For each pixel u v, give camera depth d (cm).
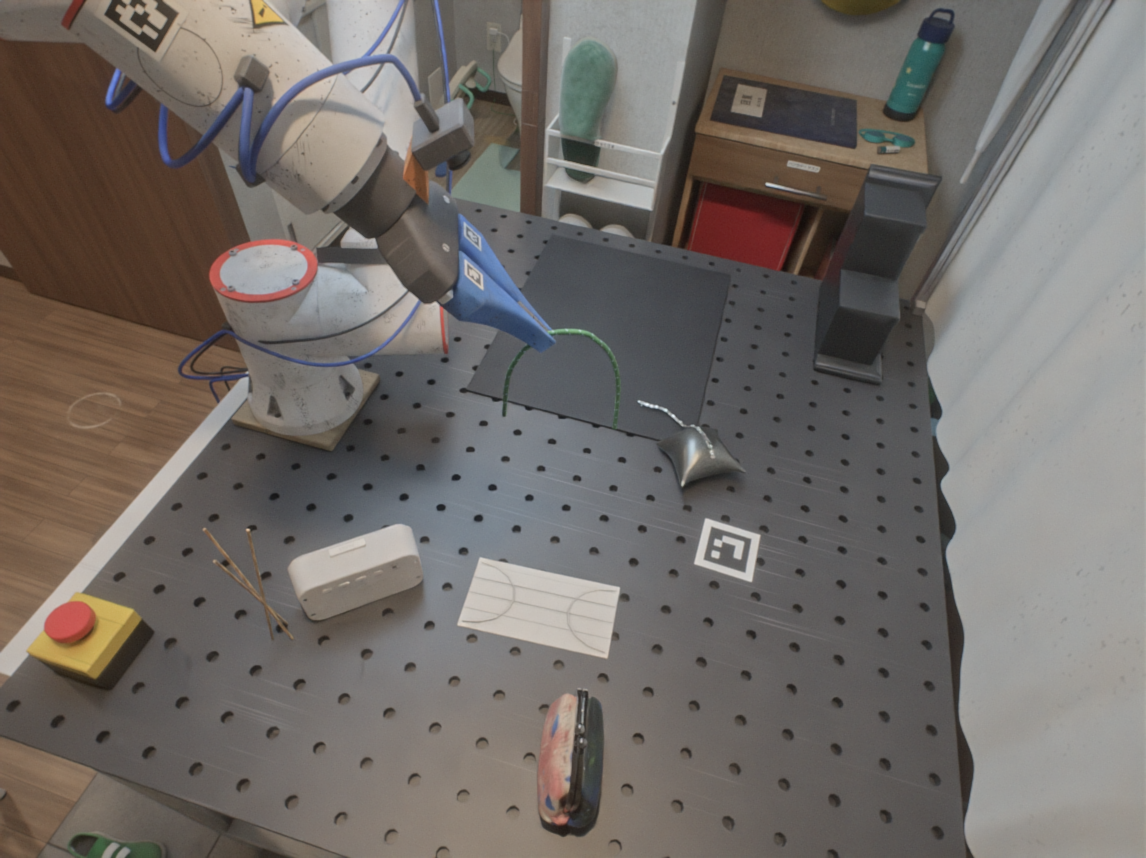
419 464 88.4
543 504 85.9
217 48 32.8
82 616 64.1
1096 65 83.5
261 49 33.9
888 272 102.4
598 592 78.4
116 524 79.7
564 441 92.8
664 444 91.2
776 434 96.7
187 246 183.1
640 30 114.9
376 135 38.8
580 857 61.6
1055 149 88.8
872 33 154.9
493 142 311.9
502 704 69.7
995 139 163.6
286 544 80.6
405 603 75.9
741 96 156.2
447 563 79.5
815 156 145.0
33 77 155.3
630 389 99.6
